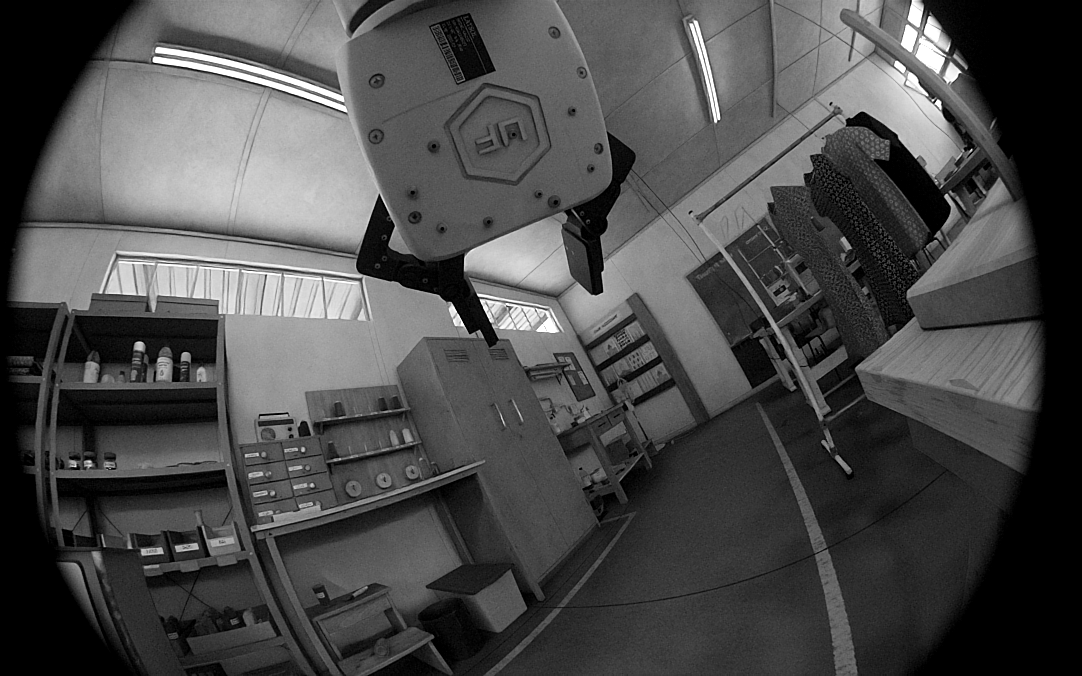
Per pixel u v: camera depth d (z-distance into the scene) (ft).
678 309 13.264
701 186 12.241
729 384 11.713
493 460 5.869
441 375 6.195
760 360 10.813
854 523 1.605
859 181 2.451
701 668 1.319
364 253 0.402
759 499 3.673
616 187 0.479
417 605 4.118
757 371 10.884
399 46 0.203
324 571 3.448
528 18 0.221
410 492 3.884
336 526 4.130
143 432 2.127
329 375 5.745
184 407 2.625
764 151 9.988
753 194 10.679
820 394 4.580
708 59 5.679
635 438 10.556
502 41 0.232
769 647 1.090
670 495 6.444
